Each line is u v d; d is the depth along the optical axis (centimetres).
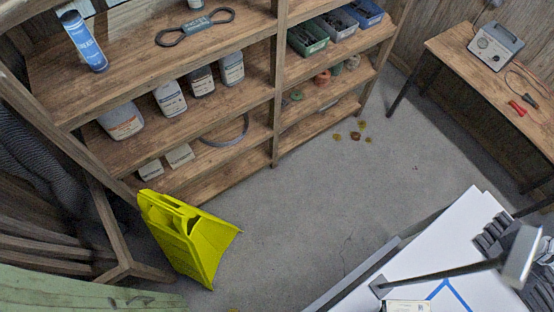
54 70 86.0
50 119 75.0
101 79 84.0
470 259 91.8
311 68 136.0
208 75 117.1
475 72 155.2
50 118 75.4
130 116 107.3
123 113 103.9
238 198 196.2
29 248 103.0
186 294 166.9
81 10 98.8
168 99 111.4
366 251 181.0
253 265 175.9
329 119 209.9
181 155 144.6
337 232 186.5
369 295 86.7
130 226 185.3
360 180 204.4
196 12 99.4
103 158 111.3
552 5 130.0
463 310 84.1
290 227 187.5
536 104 143.6
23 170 122.6
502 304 84.4
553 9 130.7
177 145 119.5
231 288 169.3
